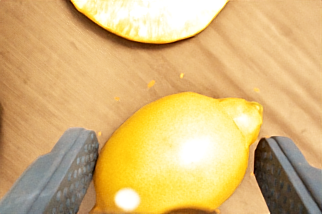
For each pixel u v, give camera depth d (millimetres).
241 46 110
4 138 138
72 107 128
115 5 105
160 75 118
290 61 109
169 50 114
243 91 115
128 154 83
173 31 106
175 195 81
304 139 118
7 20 120
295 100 113
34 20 118
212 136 81
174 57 115
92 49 118
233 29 108
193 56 114
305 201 68
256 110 91
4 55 125
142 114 89
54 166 77
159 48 114
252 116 89
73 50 120
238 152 85
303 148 119
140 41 109
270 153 89
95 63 120
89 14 108
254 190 128
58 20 117
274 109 116
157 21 105
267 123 118
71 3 114
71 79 124
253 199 129
